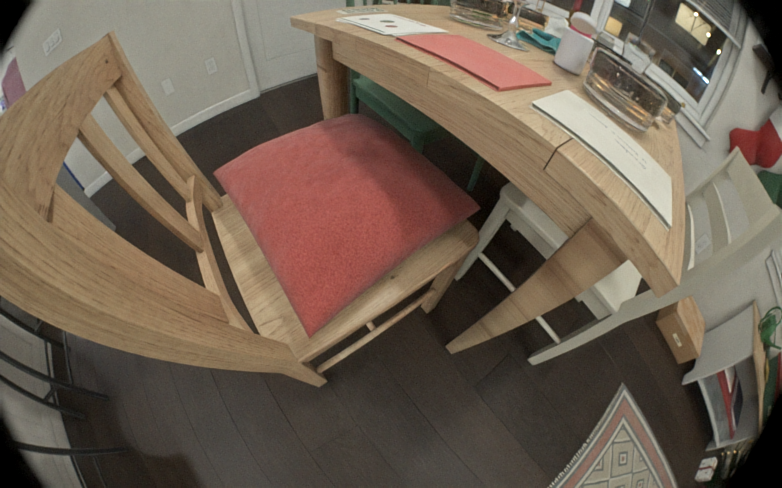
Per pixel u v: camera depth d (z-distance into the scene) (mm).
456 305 872
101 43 116
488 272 947
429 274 435
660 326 772
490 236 670
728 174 208
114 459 340
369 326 632
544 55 373
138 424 490
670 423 476
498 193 1178
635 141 222
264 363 261
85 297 63
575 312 856
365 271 331
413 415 668
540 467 535
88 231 98
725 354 347
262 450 563
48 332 507
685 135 561
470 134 329
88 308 64
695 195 332
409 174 407
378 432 634
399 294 413
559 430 605
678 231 140
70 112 84
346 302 325
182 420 559
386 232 349
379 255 342
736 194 359
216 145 1312
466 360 767
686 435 380
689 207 355
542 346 786
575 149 179
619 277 441
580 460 515
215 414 601
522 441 601
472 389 713
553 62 352
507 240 1032
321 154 407
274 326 371
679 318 652
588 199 170
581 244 235
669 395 569
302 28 428
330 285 309
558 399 672
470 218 1084
